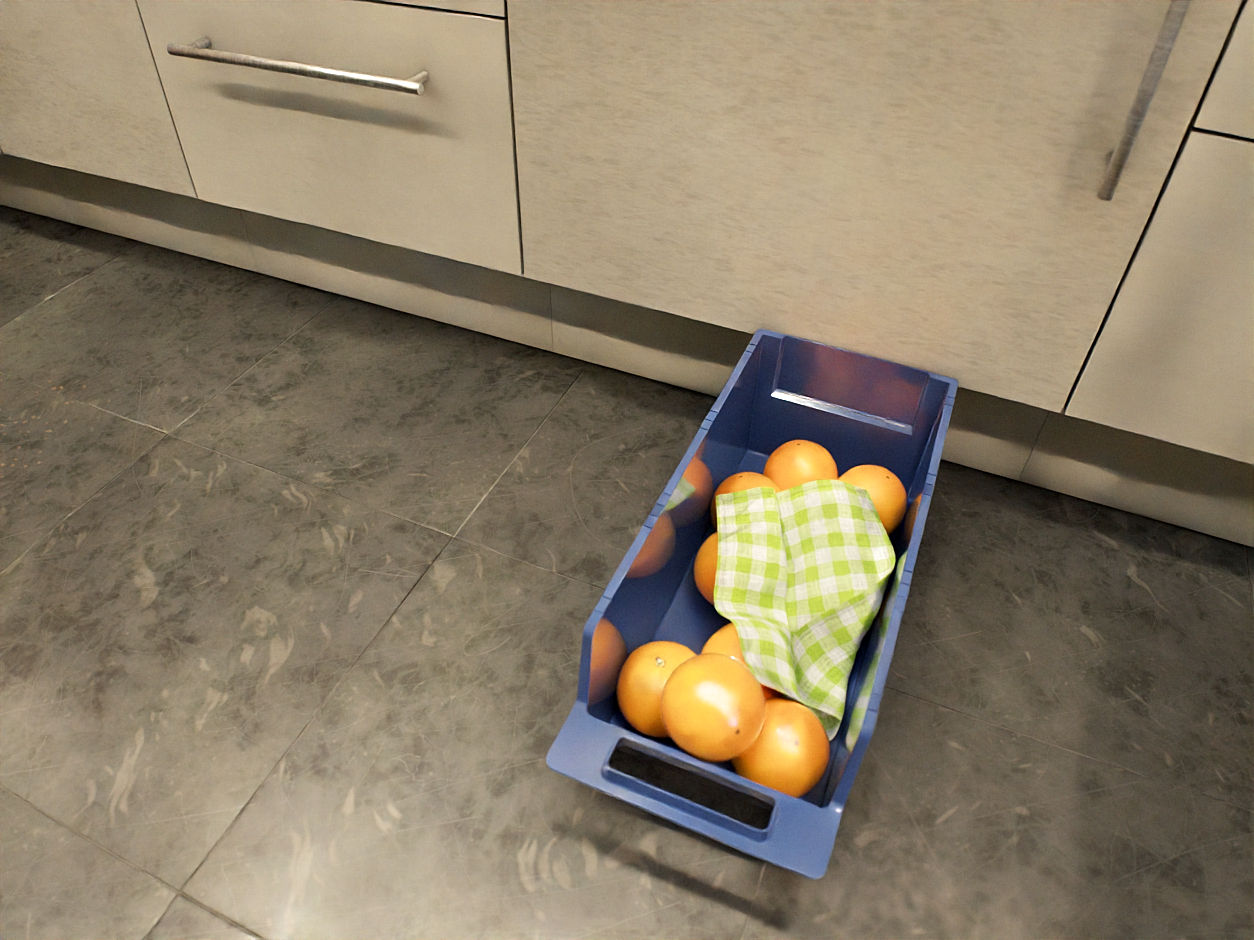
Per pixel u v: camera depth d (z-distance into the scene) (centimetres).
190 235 127.7
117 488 93.2
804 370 91.3
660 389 108.7
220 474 95.3
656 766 71.1
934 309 81.4
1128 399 79.1
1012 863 65.4
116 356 111.3
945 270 78.5
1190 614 84.0
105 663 76.6
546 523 91.2
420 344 114.7
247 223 121.1
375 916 61.5
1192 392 76.1
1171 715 75.4
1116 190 68.2
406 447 99.5
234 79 97.0
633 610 70.6
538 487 95.2
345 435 100.8
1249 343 71.4
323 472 96.0
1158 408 78.4
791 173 78.5
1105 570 88.1
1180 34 59.8
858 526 79.7
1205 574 87.9
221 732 72.0
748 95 75.5
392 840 65.8
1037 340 79.1
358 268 118.0
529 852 65.4
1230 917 62.3
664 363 107.2
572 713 64.9
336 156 98.4
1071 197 70.0
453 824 66.9
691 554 86.5
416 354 113.0
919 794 69.6
